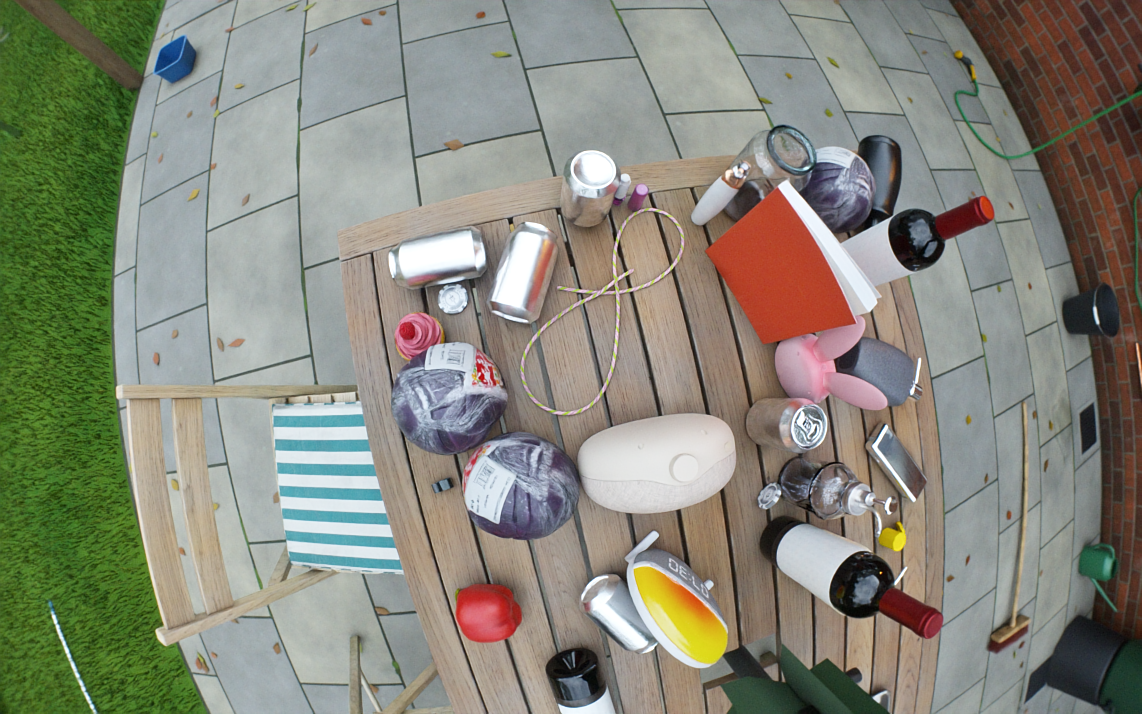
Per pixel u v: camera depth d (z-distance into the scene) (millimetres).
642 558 457
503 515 420
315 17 1427
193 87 1399
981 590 1207
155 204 1343
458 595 478
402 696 822
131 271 1316
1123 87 769
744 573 528
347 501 781
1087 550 1174
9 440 1214
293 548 771
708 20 1430
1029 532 1229
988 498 1249
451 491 538
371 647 1202
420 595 524
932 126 1411
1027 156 1423
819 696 331
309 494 781
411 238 513
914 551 527
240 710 1152
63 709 1085
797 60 1419
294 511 776
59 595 1128
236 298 1307
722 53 1412
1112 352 1180
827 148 491
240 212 1336
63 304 1303
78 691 1109
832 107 1398
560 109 1373
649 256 567
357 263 564
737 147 1367
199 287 1310
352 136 1361
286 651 1192
